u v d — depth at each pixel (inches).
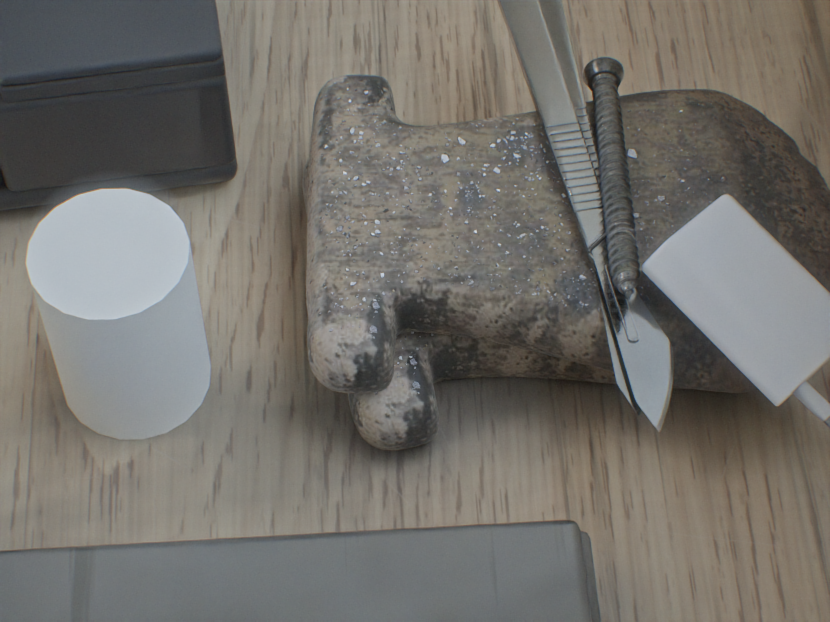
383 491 18.97
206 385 19.55
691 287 17.66
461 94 21.92
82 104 19.41
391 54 22.27
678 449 19.26
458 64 22.18
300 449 19.24
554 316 18.22
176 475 19.06
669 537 18.69
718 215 18.00
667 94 19.73
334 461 19.16
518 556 17.52
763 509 18.87
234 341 19.98
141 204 18.18
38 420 19.42
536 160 19.15
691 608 18.26
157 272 17.73
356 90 19.69
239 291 20.34
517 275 18.37
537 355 19.15
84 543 18.63
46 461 19.15
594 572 17.81
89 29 19.24
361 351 17.96
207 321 20.12
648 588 18.38
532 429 19.38
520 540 17.61
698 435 19.35
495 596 17.29
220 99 19.72
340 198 18.86
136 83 19.28
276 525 18.75
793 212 19.07
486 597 17.28
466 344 19.08
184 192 21.10
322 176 19.03
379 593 17.30
